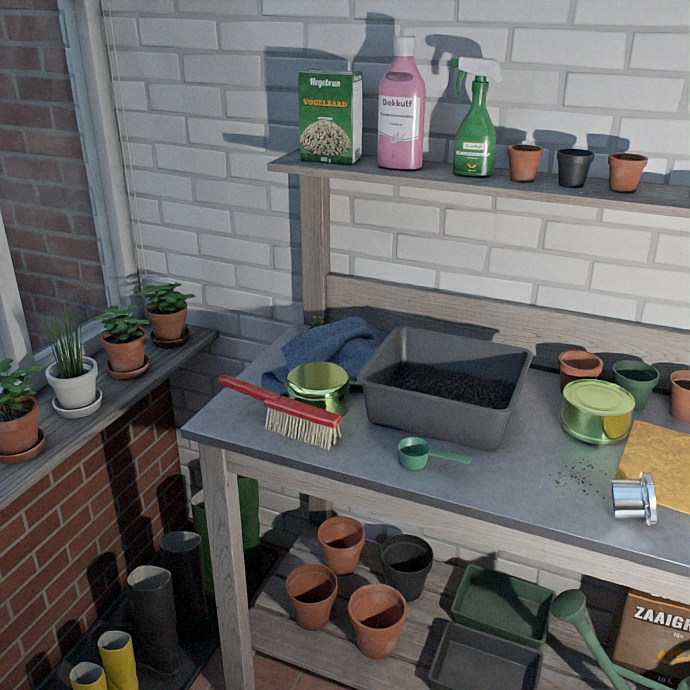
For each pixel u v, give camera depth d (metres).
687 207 1.226
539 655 1.622
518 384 1.329
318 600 1.810
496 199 1.514
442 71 1.447
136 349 1.707
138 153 1.837
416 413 1.328
